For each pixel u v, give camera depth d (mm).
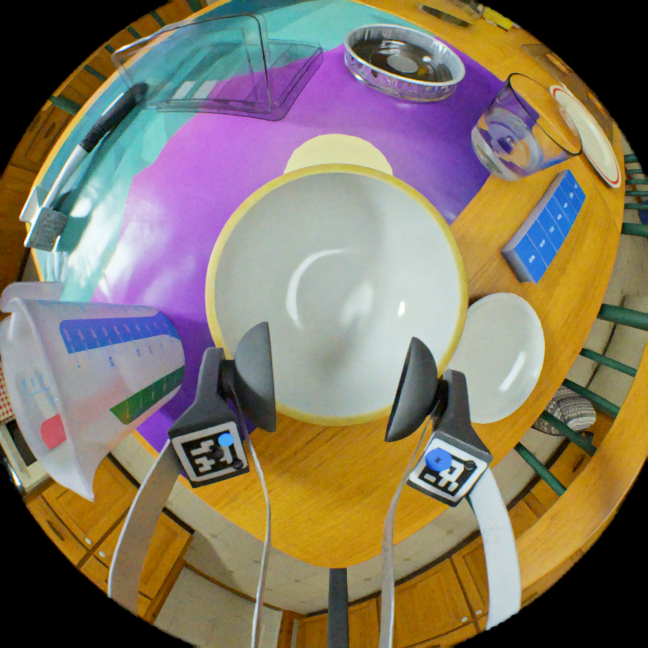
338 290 204
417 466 70
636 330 674
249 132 207
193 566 1129
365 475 230
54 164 212
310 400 168
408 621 625
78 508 538
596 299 208
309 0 181
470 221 210
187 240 217
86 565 285
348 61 187
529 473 1005
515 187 204
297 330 205
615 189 190
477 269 213
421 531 1041
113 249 219
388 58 189
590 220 201
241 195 213
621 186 186
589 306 210
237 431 67
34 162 553
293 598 1127
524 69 180
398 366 180
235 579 1122
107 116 177
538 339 195
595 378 892
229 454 68
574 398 662
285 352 195
